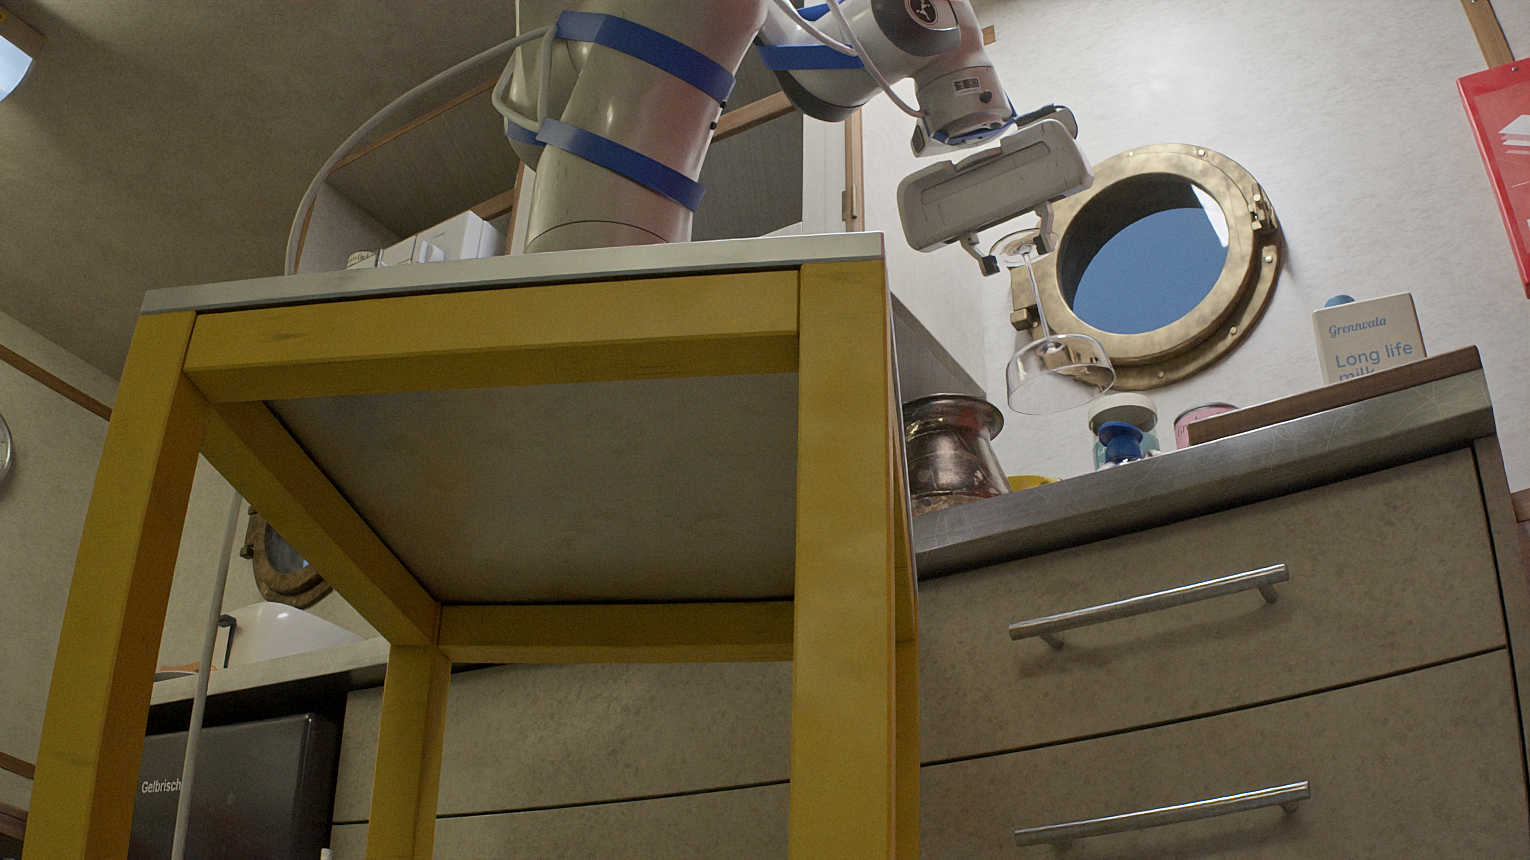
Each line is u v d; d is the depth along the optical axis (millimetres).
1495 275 1413
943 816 935
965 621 995
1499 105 1445
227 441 707
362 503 853
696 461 785
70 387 3130
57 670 568
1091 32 1931
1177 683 879
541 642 969
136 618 589
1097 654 923
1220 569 897
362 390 654
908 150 1737
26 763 2752
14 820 1568
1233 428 893
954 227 1338
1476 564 787
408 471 810
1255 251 1598
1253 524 896
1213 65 1778
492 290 635
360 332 635
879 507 550
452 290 641
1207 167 1681
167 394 634
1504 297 1396
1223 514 913
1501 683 745
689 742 1087
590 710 1160
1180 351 1608
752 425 746
